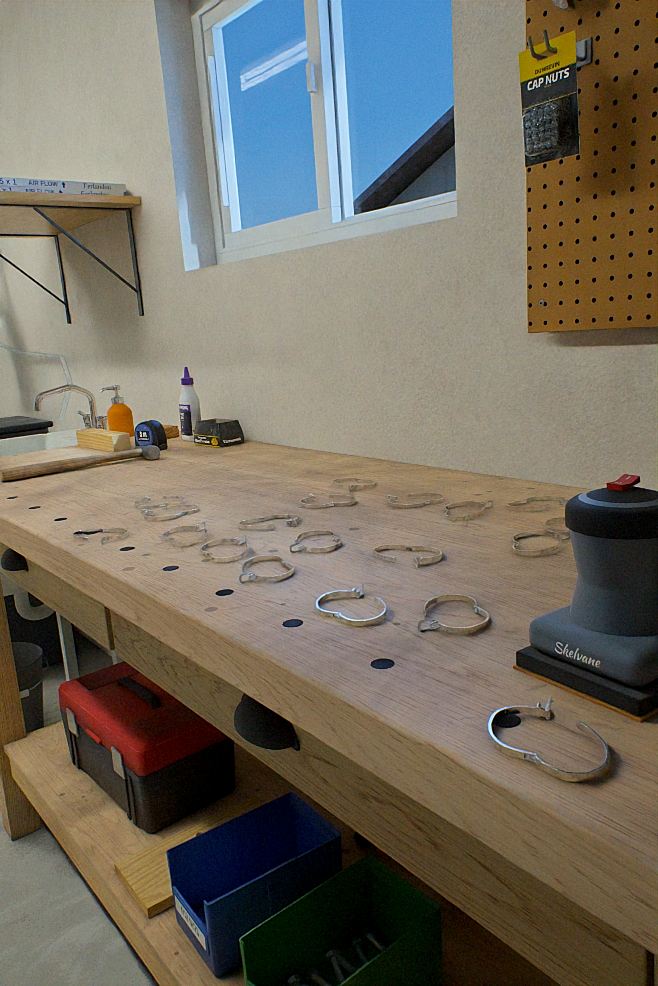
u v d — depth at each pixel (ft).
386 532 3.158
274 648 2.116
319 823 4.190
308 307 5.100
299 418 5.422
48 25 7.426
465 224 3.947
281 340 5.414
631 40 3.053
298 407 5.406
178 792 4.895
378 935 3.906
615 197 3.214
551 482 3.826
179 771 4.872
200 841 4.138
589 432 3.604
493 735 1.576
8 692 6.010
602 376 3.497
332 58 5.077
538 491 3.652
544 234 3.507
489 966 3.700
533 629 1.850
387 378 4.623
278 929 3.562
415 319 4.348
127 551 3.170
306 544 3.074
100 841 4.806
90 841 4.814
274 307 5.405
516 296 3.782
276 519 3.501
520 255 3.720
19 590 6.739
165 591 2.647
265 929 3.513
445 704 1.748
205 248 6.378
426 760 1.616
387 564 2.753
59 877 5.739
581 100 3.255
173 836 4.694
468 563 2.698
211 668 2.358
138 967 4.885
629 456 3.467
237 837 4.267
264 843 4.373
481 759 1.528
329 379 5.069
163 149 6.192
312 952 3.710
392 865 4.398
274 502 3.836
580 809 1.361
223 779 5.108
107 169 7.046
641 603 1.713
